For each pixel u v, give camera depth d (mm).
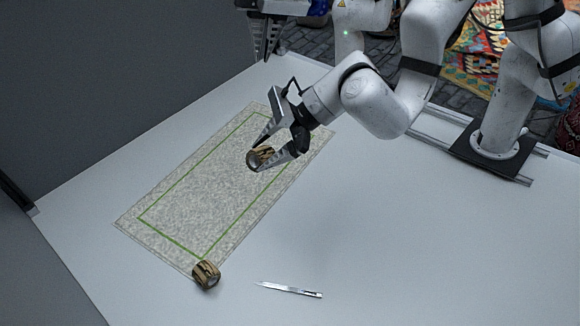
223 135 1201
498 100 898
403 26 587
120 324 795
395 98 585
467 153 1014
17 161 994
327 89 633
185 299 821
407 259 839
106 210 1027
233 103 1326
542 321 721
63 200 1069
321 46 3050
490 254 828
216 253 892
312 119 666
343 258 856
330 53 2958
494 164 977
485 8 2714
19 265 502
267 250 889
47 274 627
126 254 919
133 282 863
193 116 1294
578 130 1772
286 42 3154
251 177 1058
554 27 670
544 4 686
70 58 980
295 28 3323
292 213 960
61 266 845
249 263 869
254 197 1005
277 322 767
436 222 900
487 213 904
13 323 322
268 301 800
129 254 918
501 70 861
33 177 1044
